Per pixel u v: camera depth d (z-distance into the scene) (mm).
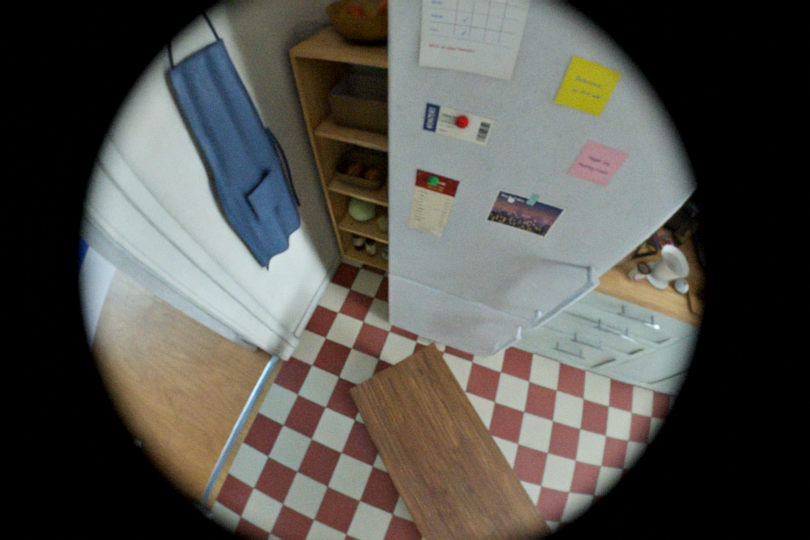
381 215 1536
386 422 1012
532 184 532
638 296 793
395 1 353
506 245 706
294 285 1403
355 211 1519
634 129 370
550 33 319
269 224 987
